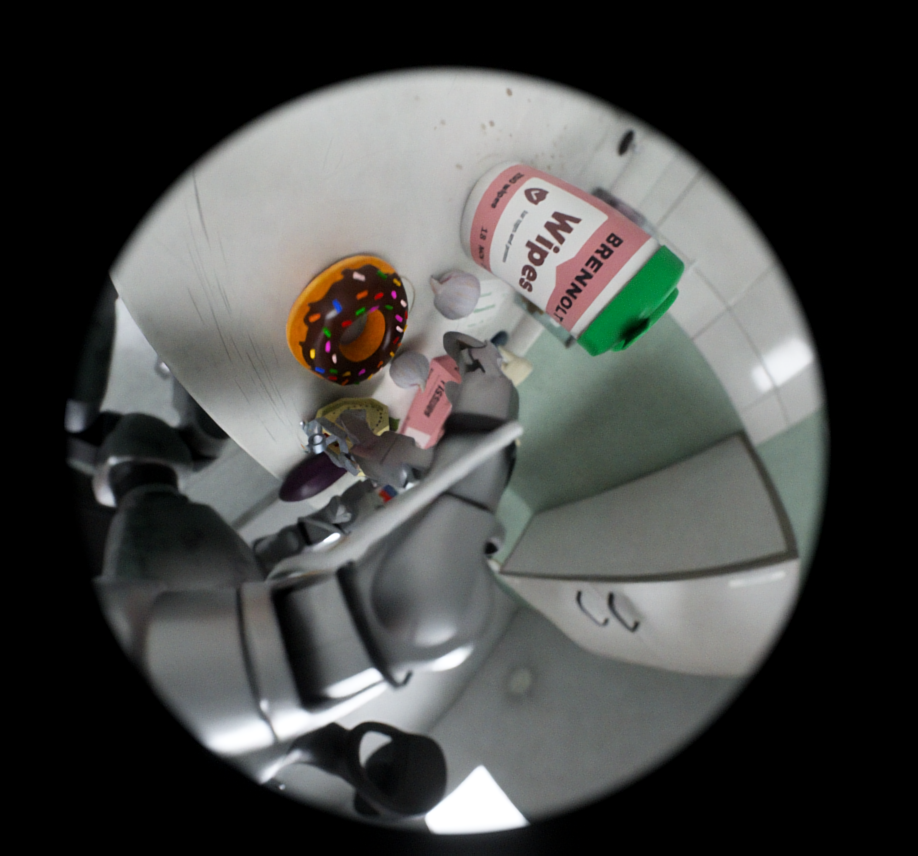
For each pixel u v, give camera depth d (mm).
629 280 86
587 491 624
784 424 139
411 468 118
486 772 504
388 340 151
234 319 75
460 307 171
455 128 51
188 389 75
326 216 68
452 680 1357
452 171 80
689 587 193
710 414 271
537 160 92
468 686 1341
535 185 82
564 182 79
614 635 423
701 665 210
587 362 422
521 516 959
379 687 50
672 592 221
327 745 88
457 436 96
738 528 157
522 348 499
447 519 75
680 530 262
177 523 123
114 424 88
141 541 77
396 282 109
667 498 338
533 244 108
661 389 332
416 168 69
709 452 291
